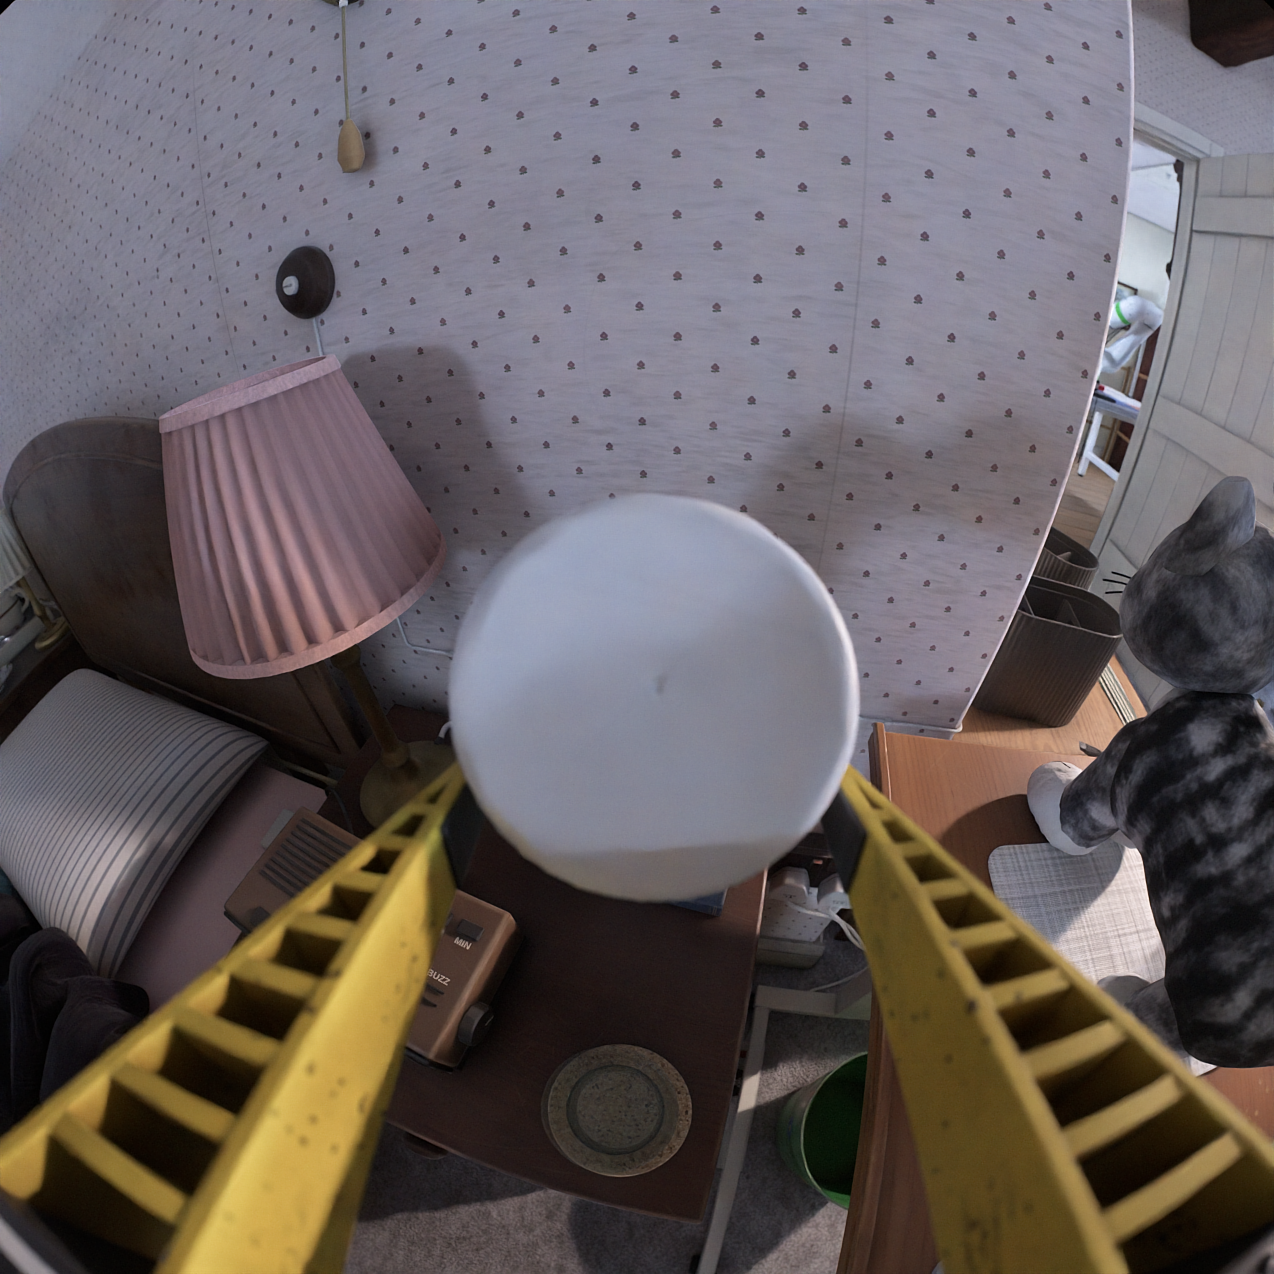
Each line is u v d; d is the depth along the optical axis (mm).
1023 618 571
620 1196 223
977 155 167
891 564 350
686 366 300
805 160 200
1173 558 164
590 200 241
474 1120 261
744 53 163
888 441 296
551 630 85
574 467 365
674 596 86
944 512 313
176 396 393
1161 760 180
